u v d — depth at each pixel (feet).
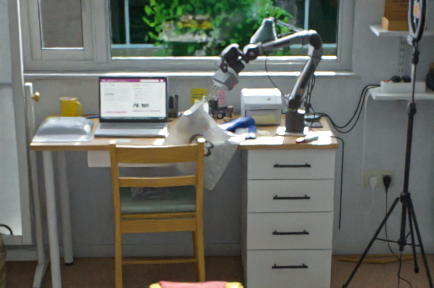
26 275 16.235
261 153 14.421
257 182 14.579
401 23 15.079
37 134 14.628
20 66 15.059
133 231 14.403
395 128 16.424
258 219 14.789
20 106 15.210
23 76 15.794
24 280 16.037
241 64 14.383
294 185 14.617
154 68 16.240
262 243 14.932
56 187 16.574
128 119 15.234
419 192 16.846
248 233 14.865
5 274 15.394
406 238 15.533
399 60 15.974
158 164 14.423
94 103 16.084
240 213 16.863
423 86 15.549
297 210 14.761
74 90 15.996
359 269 16.534
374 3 15.675
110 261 16.830
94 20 15.930
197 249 14.570
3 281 15.385
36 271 15.940
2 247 15.375
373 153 16.566
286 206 14.731
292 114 14.720
